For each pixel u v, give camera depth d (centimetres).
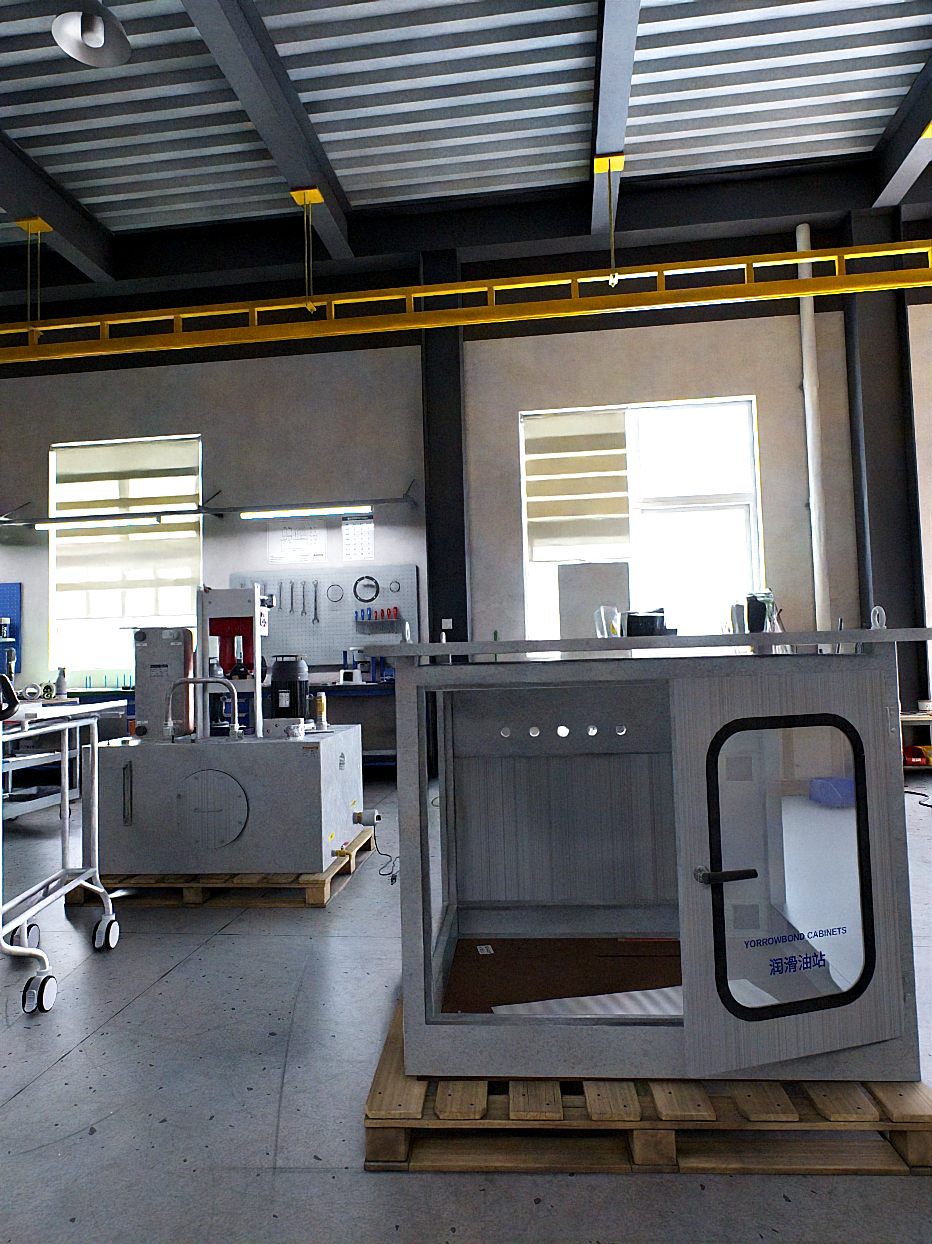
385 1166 162.6
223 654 393.6
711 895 156.0
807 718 164.0
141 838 355.5
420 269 709.7
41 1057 214.4
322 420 746.4
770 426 692.4
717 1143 166.0
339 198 700.6
